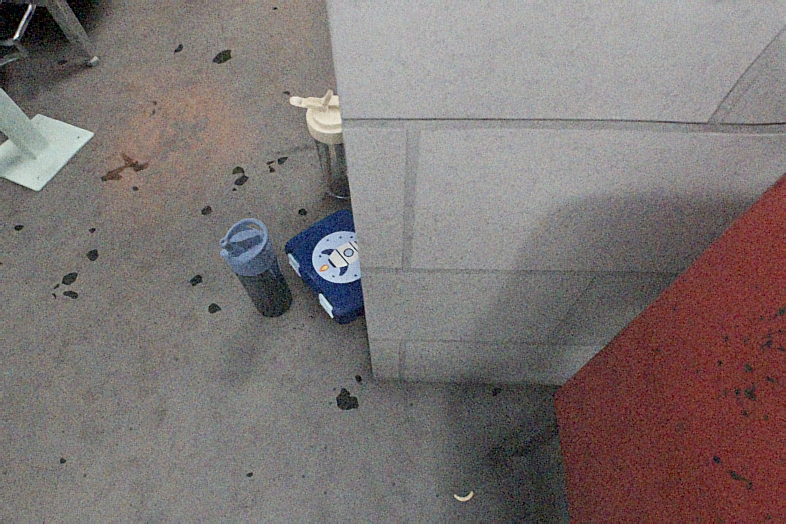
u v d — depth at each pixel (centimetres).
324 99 86.1
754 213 19.6
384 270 49.1
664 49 26.3
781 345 18.1
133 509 73.5
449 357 71.7
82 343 88.1
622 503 30.7
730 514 20.9
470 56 27.3
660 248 44.0
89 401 82.5
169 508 73.6
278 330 88.8
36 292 93.9
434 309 57.0
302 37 135.0
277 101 121.4
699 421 23.0
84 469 76.6
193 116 119.1
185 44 134.7
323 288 86.2
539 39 26.2
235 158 111.5
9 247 99.7
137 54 133.0
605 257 45.7
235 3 144.9
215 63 129.8
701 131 31.4
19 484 75.7
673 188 36.6
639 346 29.3
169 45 134.7
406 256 46.5
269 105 120.7
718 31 25.3
